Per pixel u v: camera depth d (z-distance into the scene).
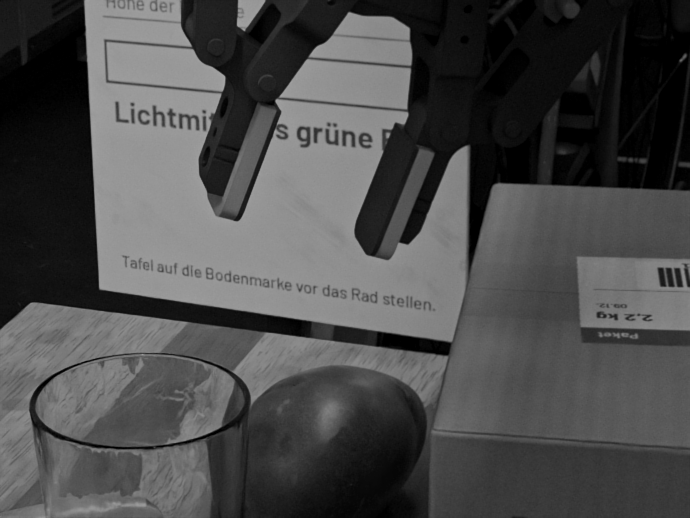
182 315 3.180
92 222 3.579
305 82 1.606
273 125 0.604
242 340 1.029
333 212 1.634
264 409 0.820
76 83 4.350
